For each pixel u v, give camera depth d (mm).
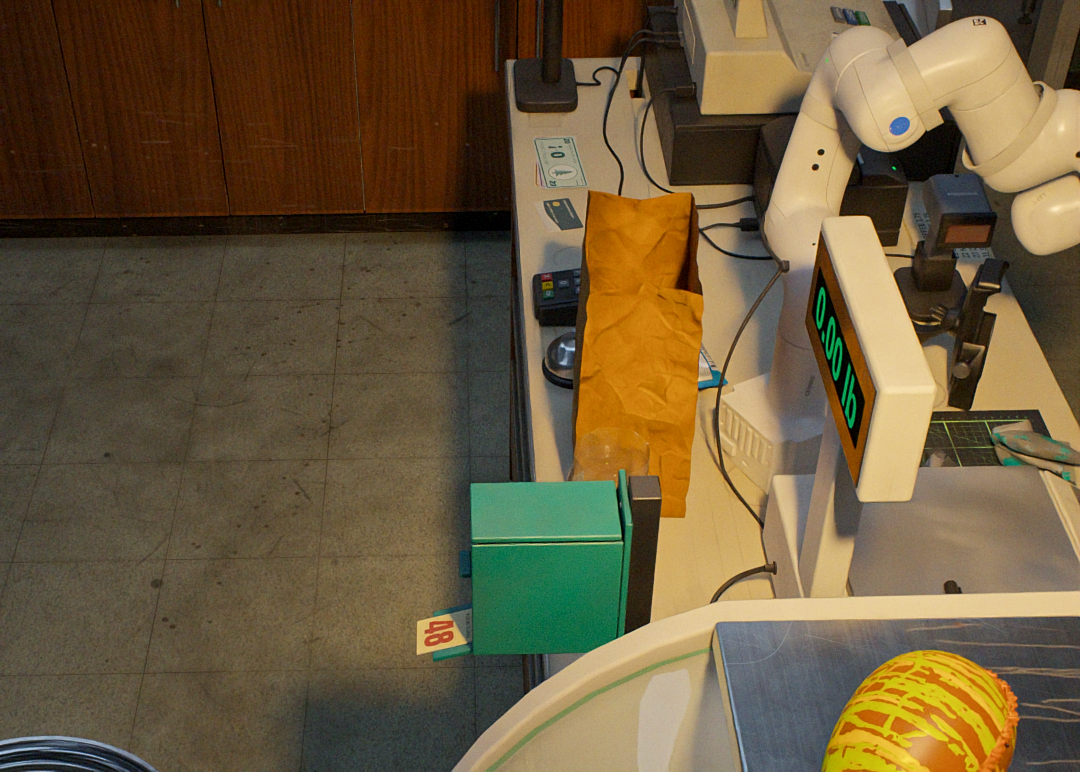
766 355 1992
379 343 3608
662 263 1770
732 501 1782
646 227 1730
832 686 1142
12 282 3822
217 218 3940
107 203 3818
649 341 1619
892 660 1032
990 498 1595
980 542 1546
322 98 3636
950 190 1957
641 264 1763
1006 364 1969
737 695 1137
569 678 1255
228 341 3623
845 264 1326
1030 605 1204
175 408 3434
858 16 2396
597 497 1276
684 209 1728
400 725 2741
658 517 1255
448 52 3563
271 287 3790
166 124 3677
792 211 1717
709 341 2017
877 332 1251
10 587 3018
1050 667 1153
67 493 3225
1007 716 995
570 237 2212
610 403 1667
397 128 3689
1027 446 1764
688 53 2365
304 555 3073
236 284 3802
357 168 3759
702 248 2184
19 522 3159
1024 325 2032
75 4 3481
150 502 3199
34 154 3727
